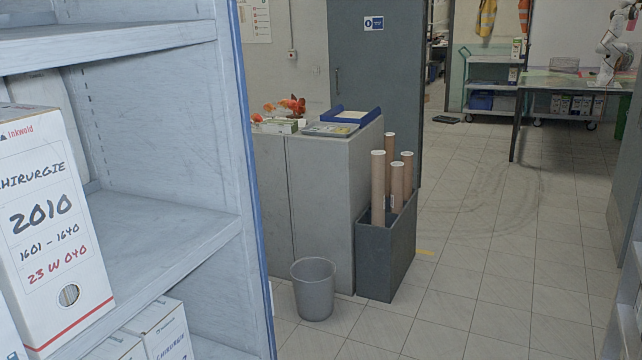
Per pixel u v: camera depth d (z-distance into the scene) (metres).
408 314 2.588
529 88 4.407
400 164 2.704
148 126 0.794
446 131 5.893
